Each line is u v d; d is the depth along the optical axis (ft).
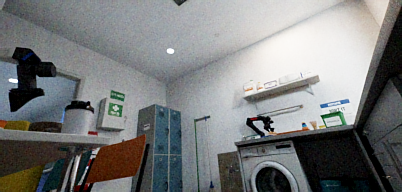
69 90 13.906
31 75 2.888
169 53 10.705
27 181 7.312
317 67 8.300
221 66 11.428
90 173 3.367
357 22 8.021
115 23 8.484
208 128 10.593
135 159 2.865
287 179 6.008
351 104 7.269
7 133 1.520
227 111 10.200
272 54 9.694
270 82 8.731
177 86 13.245
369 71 2.346
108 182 8.735
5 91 13.369
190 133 11.248
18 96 2.814
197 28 9.087
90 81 9.426
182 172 10.732
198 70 12.497
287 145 6.368
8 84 12.586
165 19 8.440
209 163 9.603
